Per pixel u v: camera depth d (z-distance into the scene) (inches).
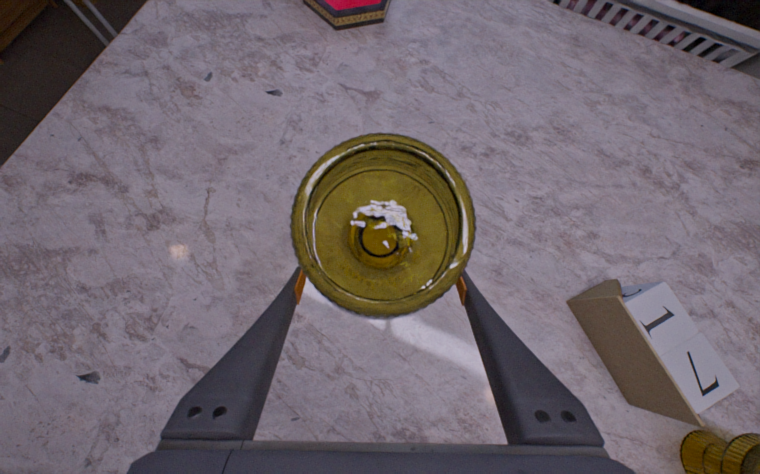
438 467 3.52
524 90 21.46
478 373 16.42
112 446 14.85
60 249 17.24
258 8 22.42
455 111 20.76
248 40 21.62
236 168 18.99
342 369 16.19
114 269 17.07
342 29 22.12
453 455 3.65
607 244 18.67
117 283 16.88
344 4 22.47
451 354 16.61
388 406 15.81
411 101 20.83
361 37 22.10
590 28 23.23
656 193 19.73
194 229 17.86
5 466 14.47
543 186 19.53
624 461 15.59
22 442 14.75
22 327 16.09
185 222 17.95
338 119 20.22
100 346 16.00
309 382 15.96
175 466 3.56
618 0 27.72
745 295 18.17
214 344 16.26
